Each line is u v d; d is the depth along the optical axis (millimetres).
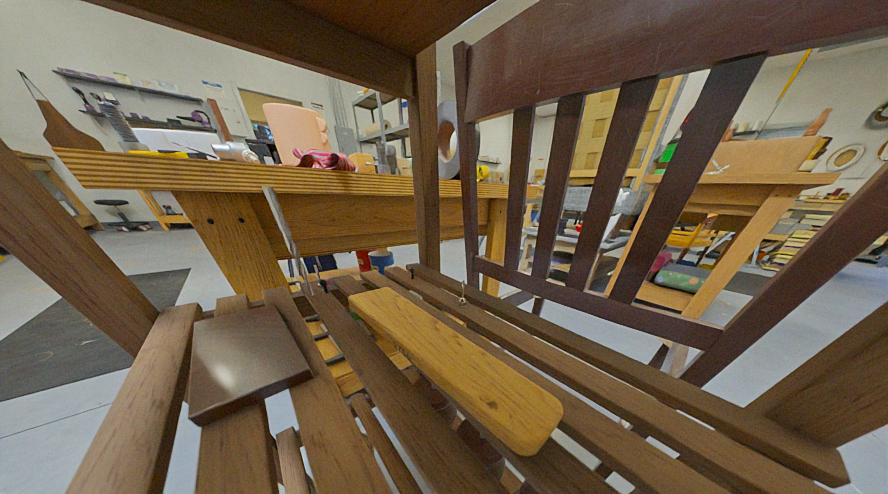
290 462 400
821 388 146
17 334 1134
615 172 256
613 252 3442
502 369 174
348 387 747
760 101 4463
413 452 134
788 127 4369
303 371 172
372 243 615
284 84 3859
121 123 330
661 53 191
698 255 3467
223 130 786
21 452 668
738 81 177
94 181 254
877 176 163
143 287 1670
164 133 431
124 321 234
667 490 122
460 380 162
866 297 2151
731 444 147
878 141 3792
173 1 180
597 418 160
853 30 140
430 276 404
